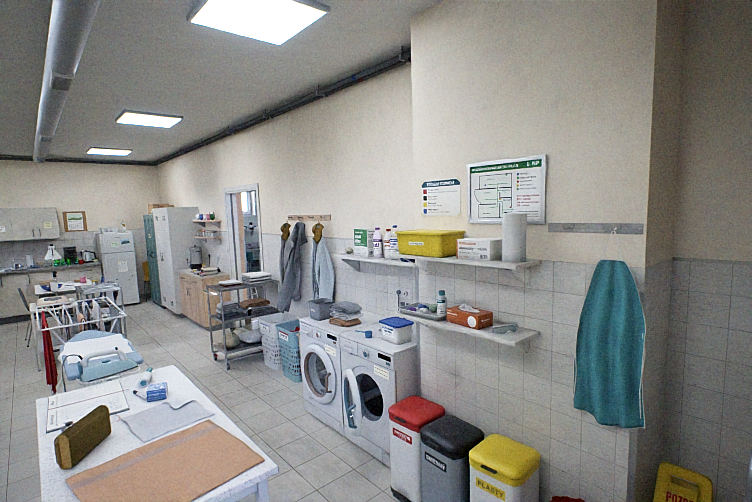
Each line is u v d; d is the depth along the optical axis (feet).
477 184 7.268
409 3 7.518
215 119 16.327
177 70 10.633
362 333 9.954
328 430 10.788
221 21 7.772
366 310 12.280
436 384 8.565
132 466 4.754
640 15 5.188
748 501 4.479
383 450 9.198
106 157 25.851
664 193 5.796
